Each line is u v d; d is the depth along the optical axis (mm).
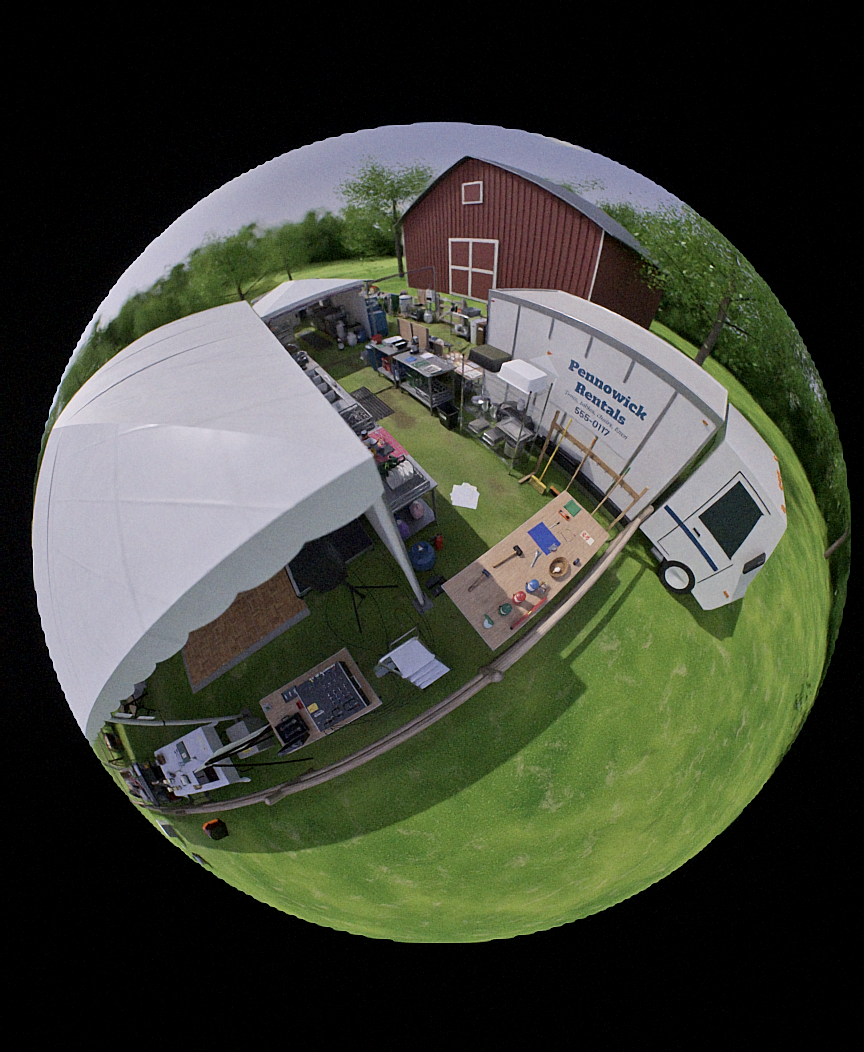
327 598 3093
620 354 1907
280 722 1756
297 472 789
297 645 2801
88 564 457
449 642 2838
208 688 2381
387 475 2656
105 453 564
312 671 2024
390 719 2421
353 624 2944
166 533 641
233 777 1406
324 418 935
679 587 2663
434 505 3080
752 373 8114
